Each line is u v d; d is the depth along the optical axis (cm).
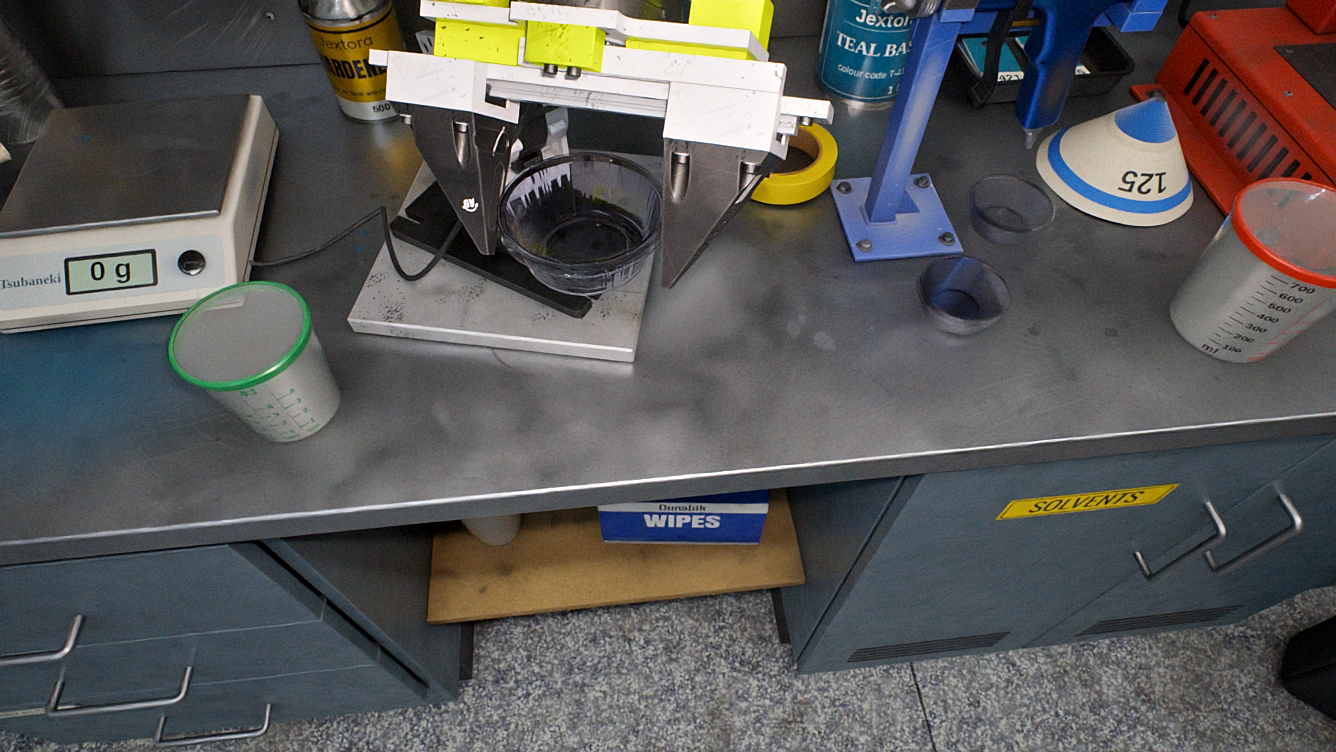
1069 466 66.1
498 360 63.1
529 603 109.4
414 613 102.5
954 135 80.6
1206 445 65.6
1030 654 136.8
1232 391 61.9
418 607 104.6
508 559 113.2
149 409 60.1
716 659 135.8
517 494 56.2
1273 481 74.9
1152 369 63.2
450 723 129.4
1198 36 79.2
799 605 118.1
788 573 112.3
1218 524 76.3
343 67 75.2
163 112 72.1
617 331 62.7
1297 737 129.2
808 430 59.5
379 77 76.8
